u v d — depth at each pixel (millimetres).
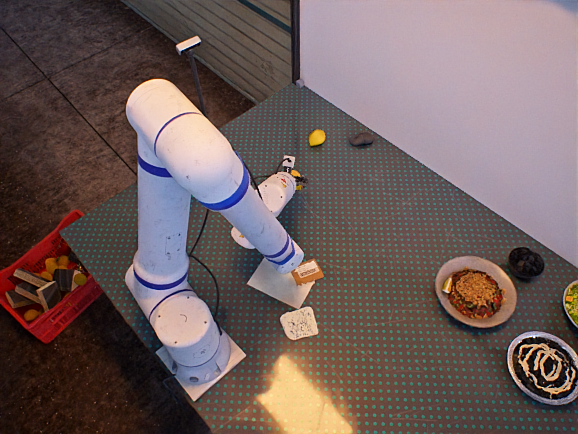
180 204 1130
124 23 3992
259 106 2202
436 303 1600
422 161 1953
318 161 1991
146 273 1293
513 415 1384
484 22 1380
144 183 1077
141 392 2211
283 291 1648
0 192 2958
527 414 1384
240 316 1601
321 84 2168
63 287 2393
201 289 1666
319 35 1976
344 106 2134
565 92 1318
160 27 3873
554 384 1392
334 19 1852
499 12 1327
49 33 3956
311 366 1494
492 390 1428
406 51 1672
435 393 1431
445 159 1844
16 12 4174
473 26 1415
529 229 1723
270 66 2909
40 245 2497
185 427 2115
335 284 1657
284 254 1369
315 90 2231
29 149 3167
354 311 1596
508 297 1562
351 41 1853
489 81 1486
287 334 1544
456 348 1508
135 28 3942
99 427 2127
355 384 1456
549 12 1223
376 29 1717
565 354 1448
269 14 2594
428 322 1563
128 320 1608
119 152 3116
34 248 2479
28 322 2406
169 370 1503
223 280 1683
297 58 2170
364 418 1398
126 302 1647
